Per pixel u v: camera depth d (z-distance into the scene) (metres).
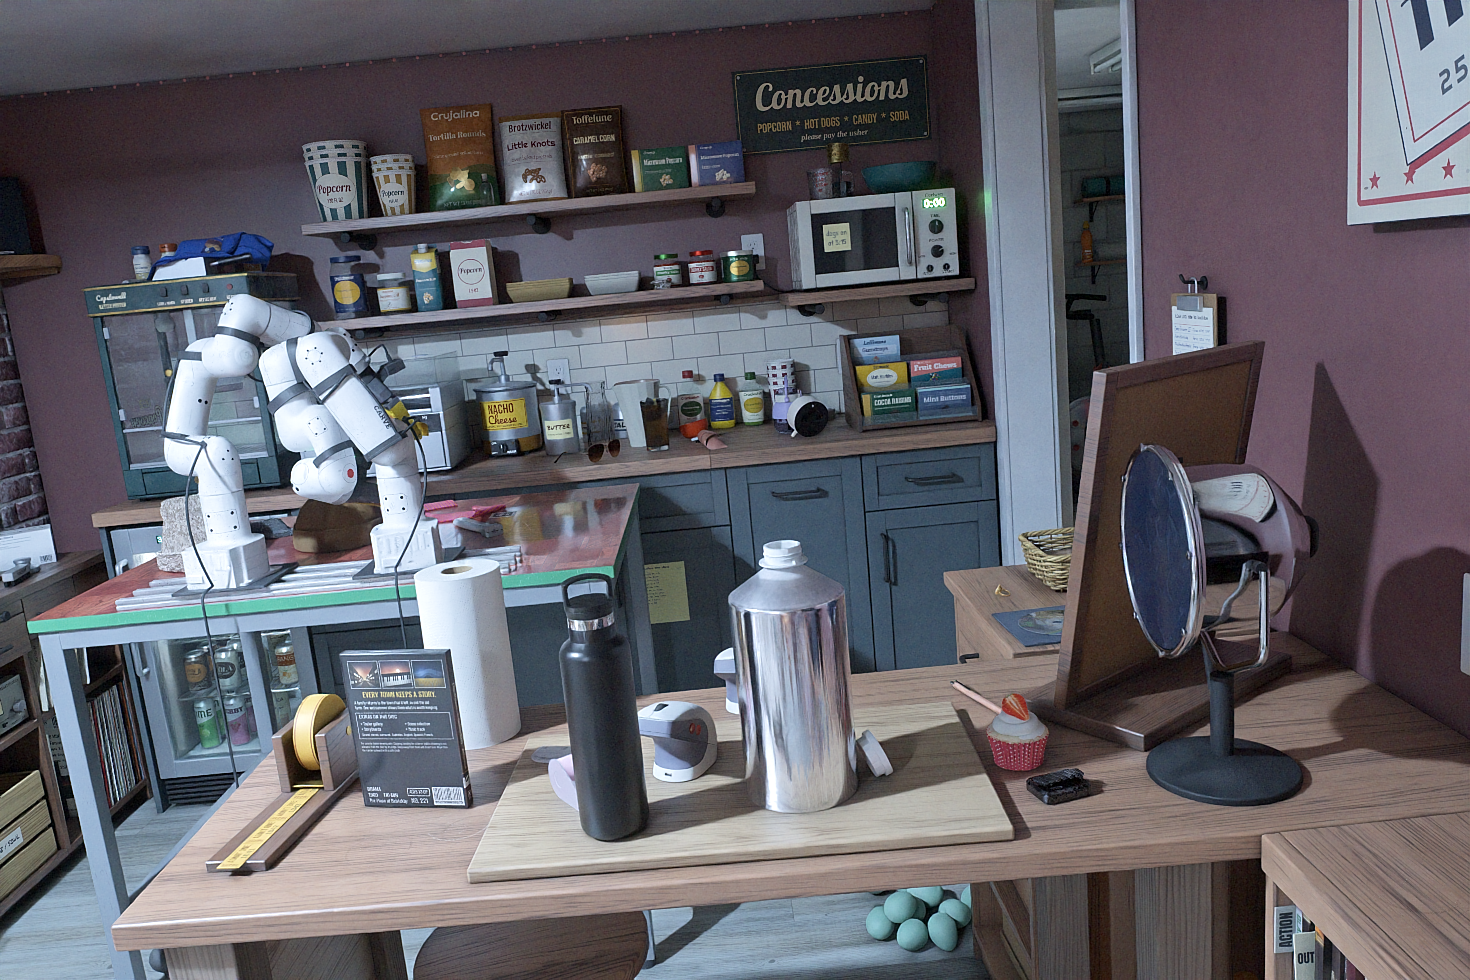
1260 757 1.161
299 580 2.131
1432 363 1.199
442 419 3.065
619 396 3.243
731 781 1.224
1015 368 2.928
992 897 2.134
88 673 3.000
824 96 3.420
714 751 1.273
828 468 3.037
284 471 3.122
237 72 3.354
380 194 3.272
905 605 3.123
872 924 2.235
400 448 1.981
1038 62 2.787
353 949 1.455
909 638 3.141
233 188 3.425
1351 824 1.048
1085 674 1.329
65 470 3.570
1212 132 1.652
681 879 1.060
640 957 1.348
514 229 3.473
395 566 2.028
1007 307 2.898
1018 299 2.895
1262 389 1.578
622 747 1.095
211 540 2.083
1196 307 1.699
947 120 3.316
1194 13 1.671
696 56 3.394
